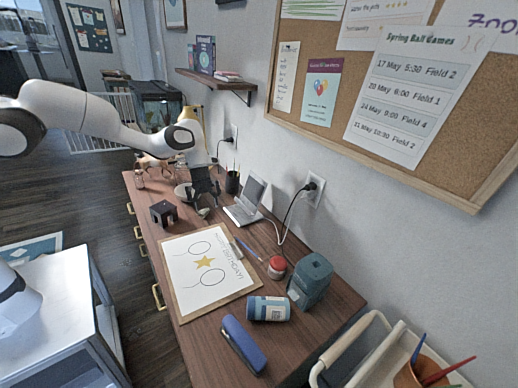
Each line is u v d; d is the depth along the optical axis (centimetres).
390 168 52.3
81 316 71.3
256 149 101.5
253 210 94.1
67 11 336.0
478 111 38.3
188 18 127.2
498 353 45.2
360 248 67.1
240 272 72.4
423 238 51.7
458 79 39.3
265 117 87.2
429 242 50.8
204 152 81.8
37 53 462.2
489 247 42.4
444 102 41.6
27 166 247.7
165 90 144.0
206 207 100.6
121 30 314.6
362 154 58.0
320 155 71.2
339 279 75.1
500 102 36.0
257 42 83.1
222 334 56.0
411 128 47.1
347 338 50.5
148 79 280.3
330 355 47.2
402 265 57.5
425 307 55.2
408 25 43.3
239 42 92.4
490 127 37.6
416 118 46.0
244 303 64.3
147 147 77.4
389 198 56.0
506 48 34.1
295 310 64.2
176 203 100.7
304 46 64.8
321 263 61.1
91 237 172.3
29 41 461.9
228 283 68.5
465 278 46.8
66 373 83.8
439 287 51.4
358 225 65.7
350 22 52.3
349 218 67.8
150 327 123.1
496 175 37.9
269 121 88.6
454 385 37.6
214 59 93.4
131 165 275.9
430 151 45.5
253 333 57.7
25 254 152.8
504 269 41.4
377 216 60.0
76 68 375.3
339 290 71.5
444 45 39.7
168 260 73.2
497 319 44.0
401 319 61.5
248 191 97.0
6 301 63.4
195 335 55.7
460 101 39.9
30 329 66.7
